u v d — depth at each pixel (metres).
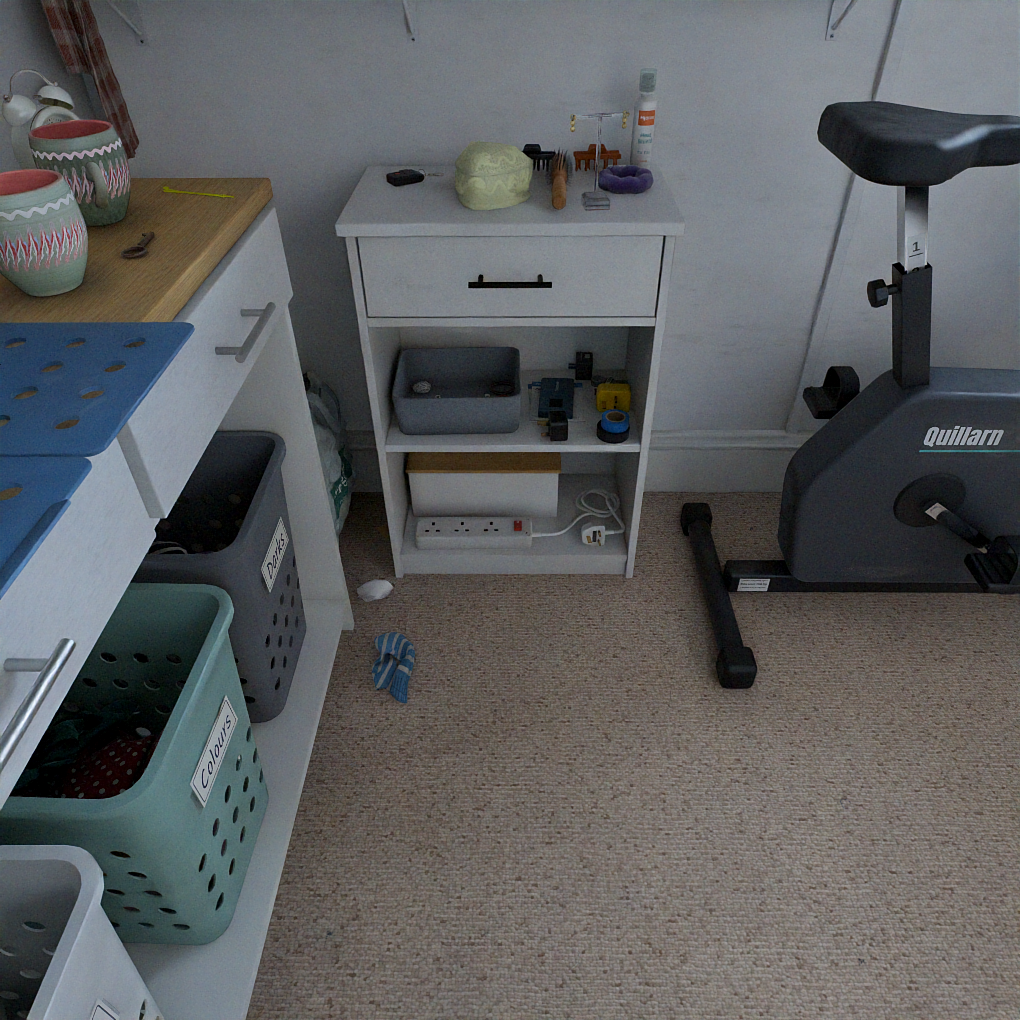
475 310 1.240
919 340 1.185
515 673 1.433
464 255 1.182
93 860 0.669
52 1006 0.585
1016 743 1.308
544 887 1.127
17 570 0.405
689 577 1.628
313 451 1.240
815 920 1.088
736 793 1.241
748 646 1.479
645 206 1.192
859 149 0.964
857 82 1.304
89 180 0.802
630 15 1.246
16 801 0.713
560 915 1.096
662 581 1.619
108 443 0.513
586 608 1.560
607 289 1.214
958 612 1.544
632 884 1.129
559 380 1.556
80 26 1.159
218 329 0.805
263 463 1.216
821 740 1.316
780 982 1.027
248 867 1.063
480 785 1.255
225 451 1.202
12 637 0.482
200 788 0.859
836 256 1.481
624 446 1.410
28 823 0.751
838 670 1.433
